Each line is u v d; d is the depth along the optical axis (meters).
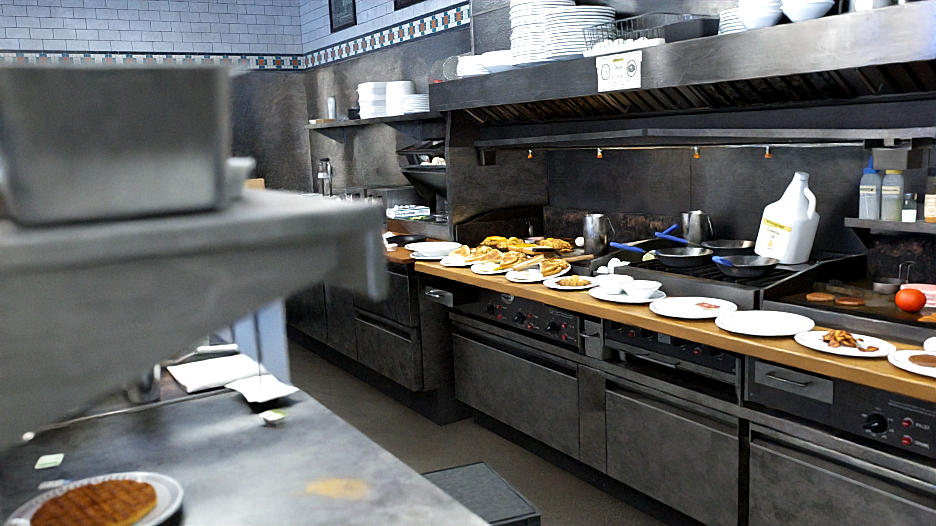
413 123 5.163
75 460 1.459
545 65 2.895
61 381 0.473
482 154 3.794
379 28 5.515
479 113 3.679
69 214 0.492
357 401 4.391
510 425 3.473
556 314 3.080
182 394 1.822
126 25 6.070
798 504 2.222
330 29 6.200
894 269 2.492
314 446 1.472
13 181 0.477
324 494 1.269
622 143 3.006
